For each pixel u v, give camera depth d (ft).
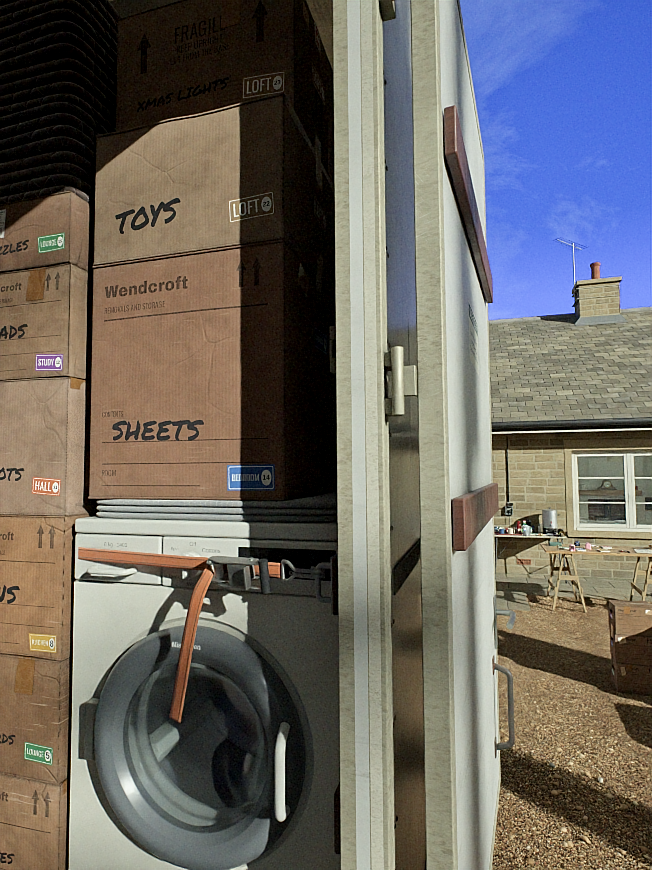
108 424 3.645
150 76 3.974
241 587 2.889
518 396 31.263
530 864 7.894
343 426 2.577
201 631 3.201
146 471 3.538
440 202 2.546
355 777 2.468
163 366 3.530
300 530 3.135
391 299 2.992
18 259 3.863
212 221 3.497
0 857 3.619
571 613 21.356
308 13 3.972
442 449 2.474
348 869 2.455
